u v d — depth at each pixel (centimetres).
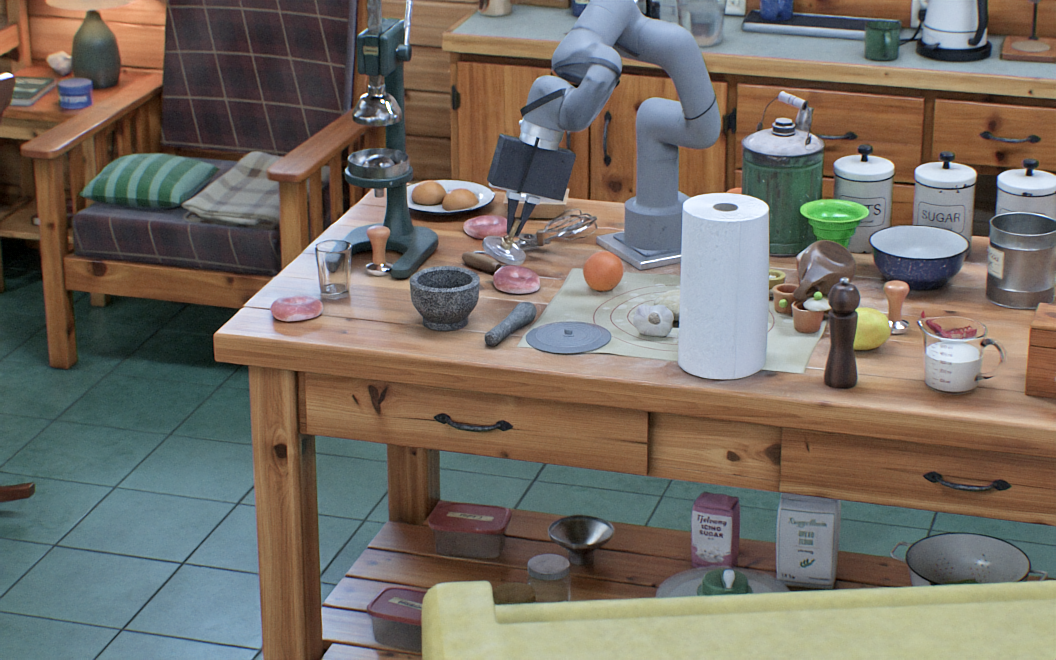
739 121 611.3
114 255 642.8
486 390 427.7
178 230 634.8
